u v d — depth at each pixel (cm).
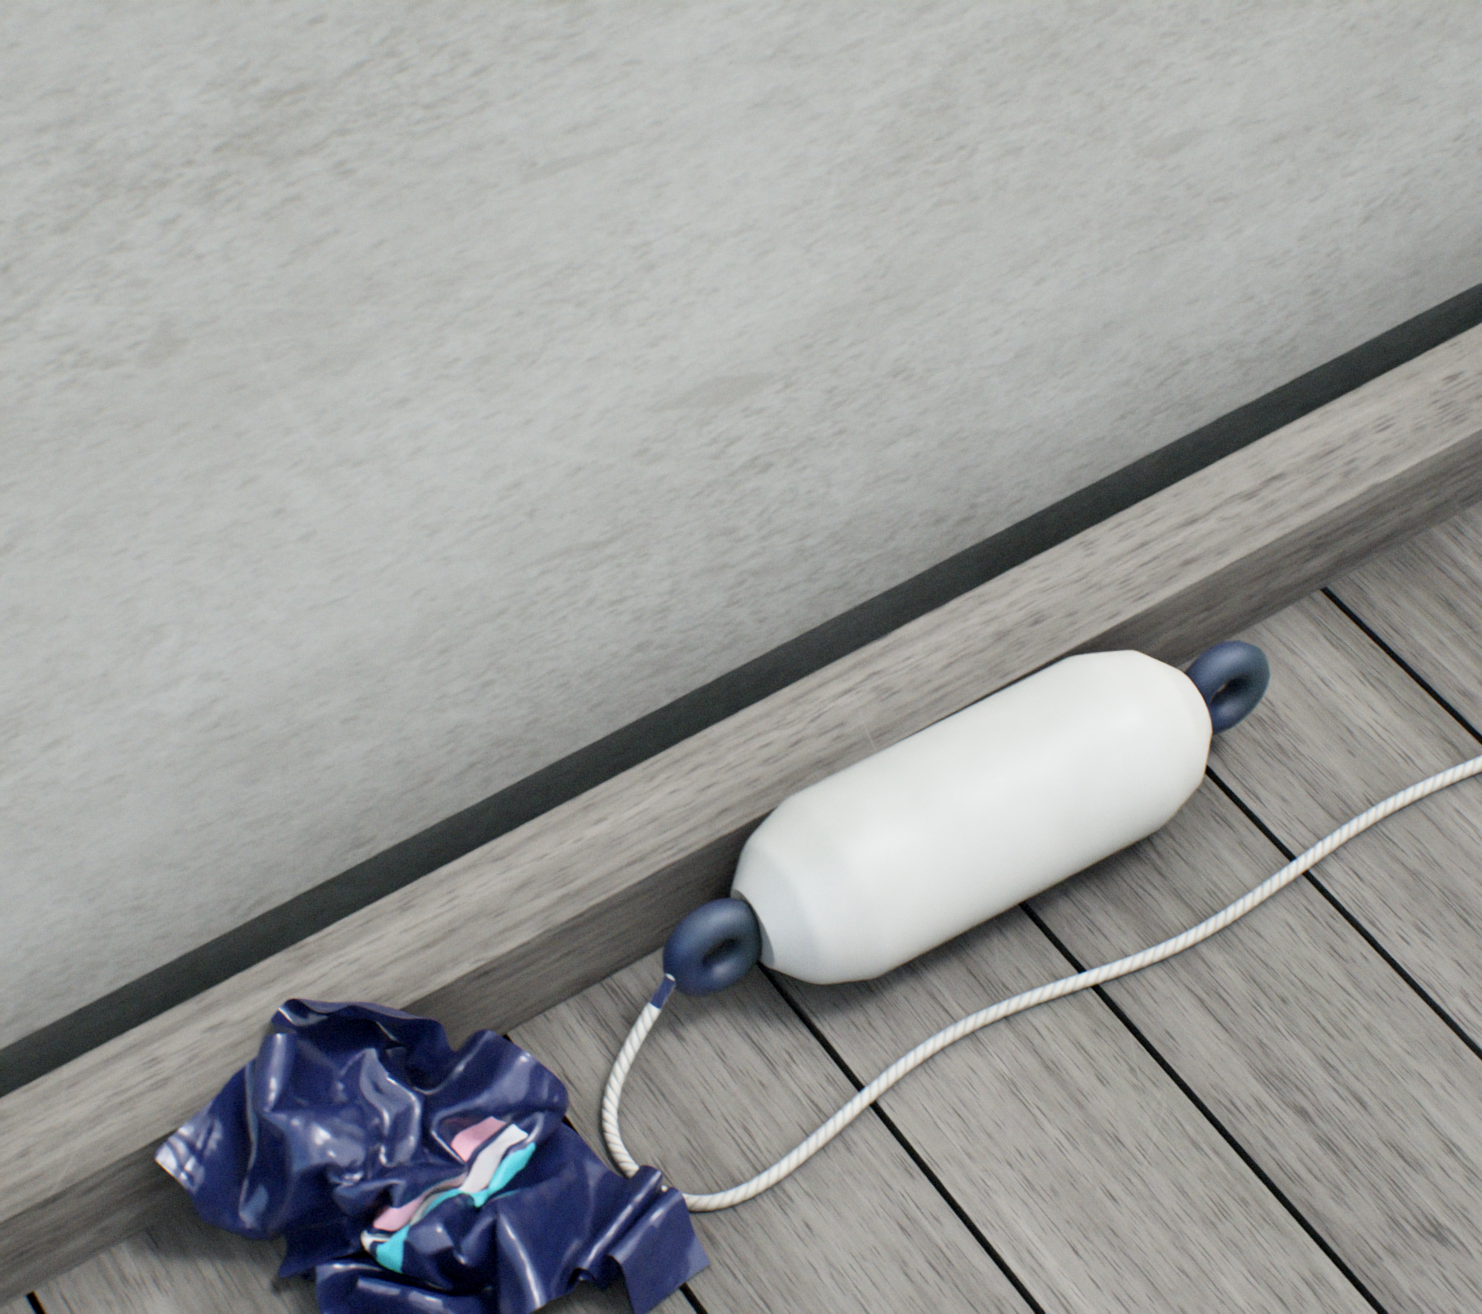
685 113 174.7
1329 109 205.4
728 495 197.0
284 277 166.4
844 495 203.2
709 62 173.3
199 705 183.1
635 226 178.0
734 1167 178.4
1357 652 199.6
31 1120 174.6
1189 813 192.4
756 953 181.8
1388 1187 175.2
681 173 177.4
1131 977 185.0
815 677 191.6
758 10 172.8
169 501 171.9
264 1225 173.7
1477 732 195.2
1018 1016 183.8
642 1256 171.2
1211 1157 177.1
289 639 183.7
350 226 166.7
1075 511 220.6
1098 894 188.9
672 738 214.0
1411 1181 175.4
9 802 179.6
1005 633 193.0
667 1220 172.5
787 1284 173.5
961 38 182.8
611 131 172.5
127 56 152.4
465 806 202.0
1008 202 194.0
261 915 198.0
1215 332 213.8
